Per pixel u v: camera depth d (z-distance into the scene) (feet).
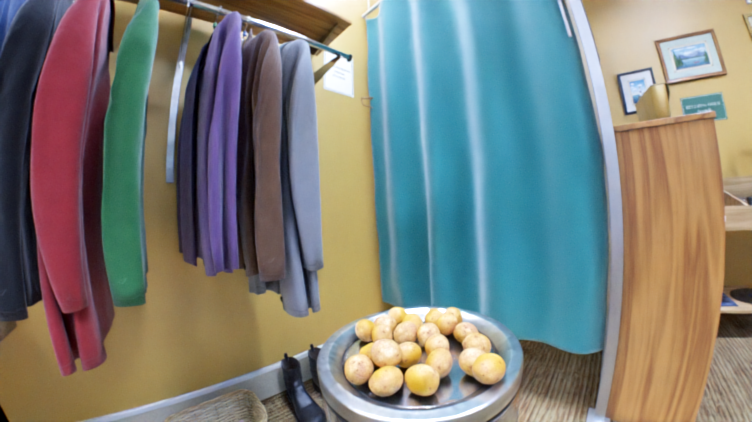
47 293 0.672
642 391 1.760
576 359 3.189
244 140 1.902
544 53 2.421
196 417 1.965
